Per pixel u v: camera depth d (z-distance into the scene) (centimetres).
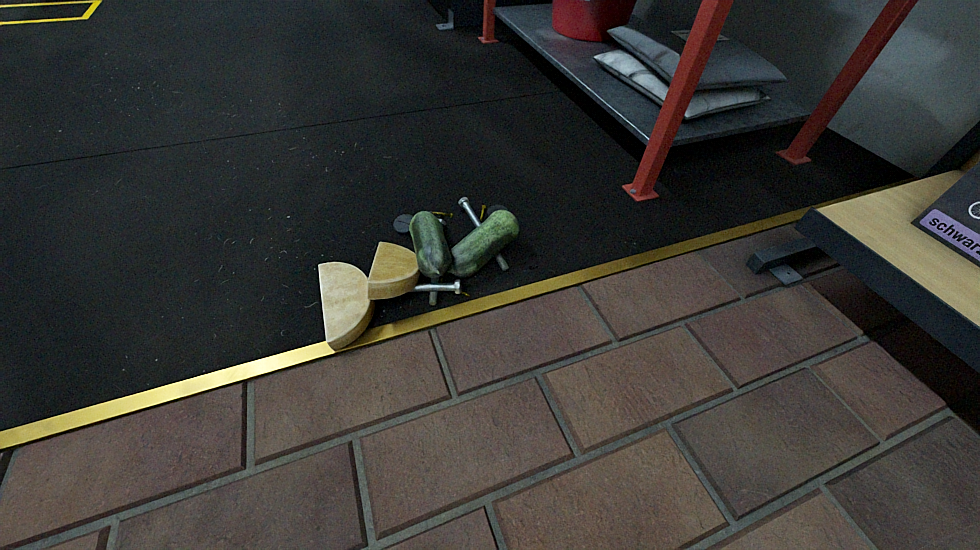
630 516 43.0
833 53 98.4
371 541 41.1
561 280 64.7
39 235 66.6
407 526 41.9
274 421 48.0
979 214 49.4
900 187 61.7
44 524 40.4
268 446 46.1
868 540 42.9
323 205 74.7
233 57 116.6
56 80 102.8
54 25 127.1
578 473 45.6
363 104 101.1
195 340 54.8
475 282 63.8
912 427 51.5
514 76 115.9
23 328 55.0
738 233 74.2
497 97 106.7
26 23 127.3
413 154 87.1
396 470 45.0
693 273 67.1
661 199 80.1
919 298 47.3
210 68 111.2
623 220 75.4
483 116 99.6
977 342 43.5
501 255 68.0
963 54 78.4
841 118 99.9
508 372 53.6
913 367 56.7
